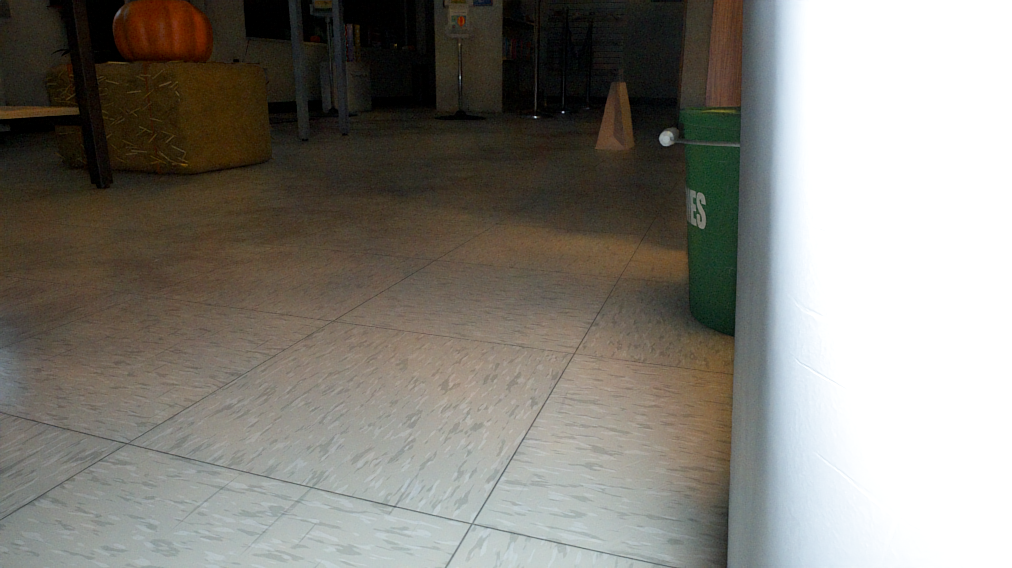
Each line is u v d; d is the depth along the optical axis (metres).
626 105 3.002
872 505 0.060
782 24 0.067
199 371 0.662
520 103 6.802
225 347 0.722
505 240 1.219
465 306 0.862
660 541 0.422
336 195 1.681
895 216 0.052
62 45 3.901
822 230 0.060
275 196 1.663
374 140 3.227
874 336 0.056
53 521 0.431
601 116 5.650
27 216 1.411
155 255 1.099
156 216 1.414
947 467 0.052
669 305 0.872
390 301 0.879
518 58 6.704
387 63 7.671
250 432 0.548
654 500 0.464
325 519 0.440
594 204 1.584
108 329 0.770
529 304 0.872
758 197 0.102
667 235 1.271
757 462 0.088
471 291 0.923
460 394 0.620
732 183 0.704
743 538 0.120
